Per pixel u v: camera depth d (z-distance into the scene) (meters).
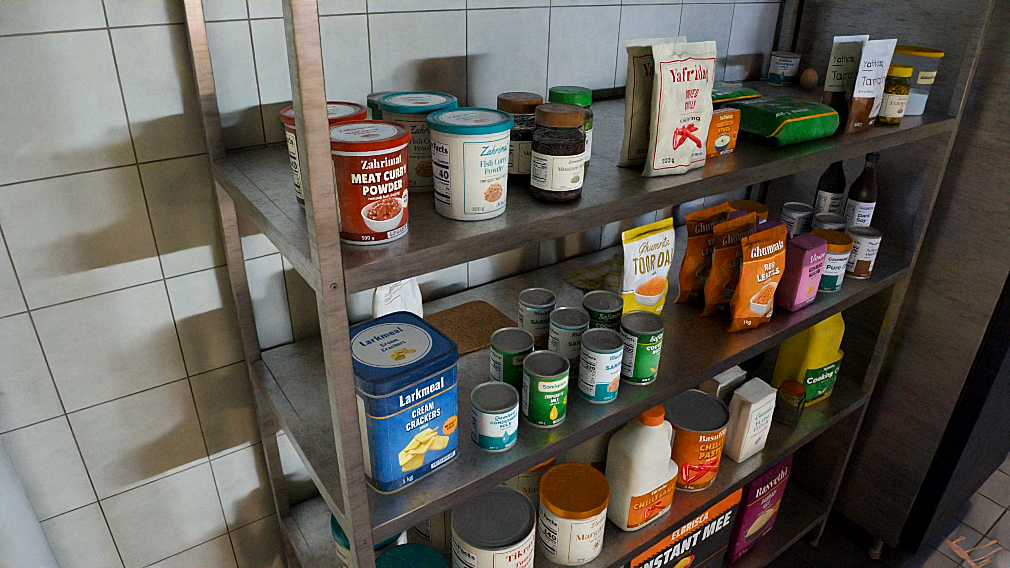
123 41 0.910
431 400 0.885
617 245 1.683
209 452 1.248
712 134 1.051
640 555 1.443
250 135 1.068
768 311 1.325
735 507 1.629
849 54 1.264
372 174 0.690
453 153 0.760
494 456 0.975
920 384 1.748
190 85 0.985
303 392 1.103
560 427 1.038
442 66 1.223
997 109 1.440
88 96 0.911
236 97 1.032
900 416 1.817
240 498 1.330
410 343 0.900
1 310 0.946
